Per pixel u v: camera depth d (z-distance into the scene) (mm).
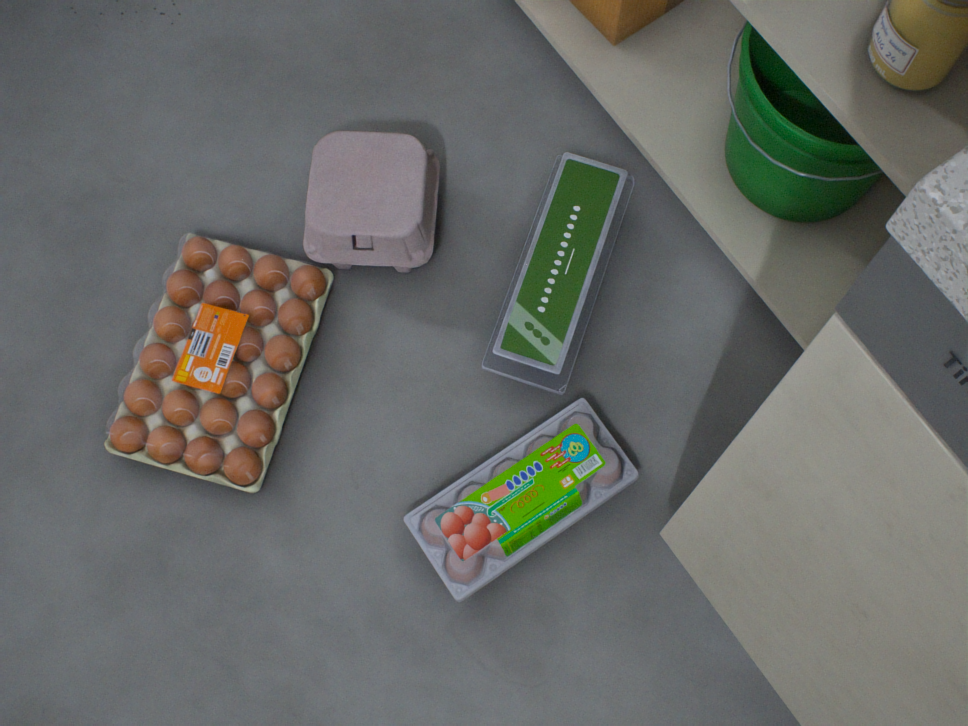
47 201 1388
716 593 1082
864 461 611
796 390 637
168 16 1475
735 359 1323
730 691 1202
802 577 822
